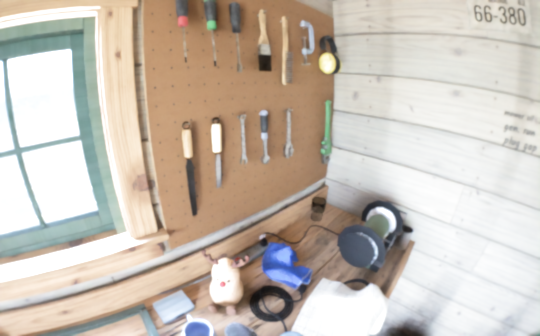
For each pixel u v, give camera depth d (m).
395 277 0.645
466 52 0.505
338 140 1.153
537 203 0.293
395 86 0.823
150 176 0.619
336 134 1.156
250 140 0.790
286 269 0.750
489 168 0.501
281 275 0.736
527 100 0.317
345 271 0.741
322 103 1.023
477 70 0.485
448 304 0.619
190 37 0.566
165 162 0.615
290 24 0.778
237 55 0.631
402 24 0.706
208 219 0.760
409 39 0.703
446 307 0.625
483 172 0.526
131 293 0.611
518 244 0.353
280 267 0.766
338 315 0.539
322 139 1.095
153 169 0.620
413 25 0.665
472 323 0.466
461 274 0.588
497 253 0.441
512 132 0.397
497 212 0.464
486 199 0.514
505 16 0.304
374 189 1.008
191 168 0.645
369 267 0.693
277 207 1.030
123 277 0.626
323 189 1.201
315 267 0.789
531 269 0.263
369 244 0.644
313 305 0.612
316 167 1.122
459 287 0.585
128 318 0.562
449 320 0.590
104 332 0.489
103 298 0.550
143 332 0.519
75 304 0.490
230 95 0.694
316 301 0.624
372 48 0.866
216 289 0.634
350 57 0.978
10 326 0.339
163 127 0.588
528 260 0.289
